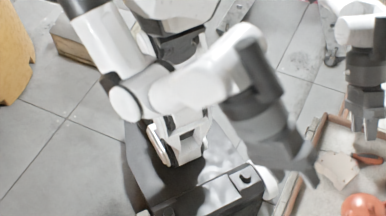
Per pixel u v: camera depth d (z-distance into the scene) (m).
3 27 2.026
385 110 0.904
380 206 0.870
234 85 0.564
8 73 2.132
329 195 0.953
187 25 0.957
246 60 0.541
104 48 0.765
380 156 0.986
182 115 1.375
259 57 0.539
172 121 1.381
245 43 0.537
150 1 0.798
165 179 1.786
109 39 0.761
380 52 0.855
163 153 1.682
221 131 1.918
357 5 0.955
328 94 2.231
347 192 0.957
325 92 2.239
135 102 0.753
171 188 1.761
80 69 2.375
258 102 0.582
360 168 0.991
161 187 1.765
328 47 2.282
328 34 2.205
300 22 2.550
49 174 1.998
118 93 0.756
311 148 0.627
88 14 0.746
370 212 0.859
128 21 2.246
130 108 0.756
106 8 0.757
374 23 0.853
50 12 2.656
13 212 1.892
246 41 0.541
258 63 0.541
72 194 1.936
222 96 0.561
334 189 0.962
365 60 0.887
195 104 0.614
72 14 0.752
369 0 0.947
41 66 2.395
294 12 2.602
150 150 1.869
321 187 0.965
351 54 0.909
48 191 1.947
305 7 2.626
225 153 1.851
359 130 1.001
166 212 1.620
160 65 0.808
